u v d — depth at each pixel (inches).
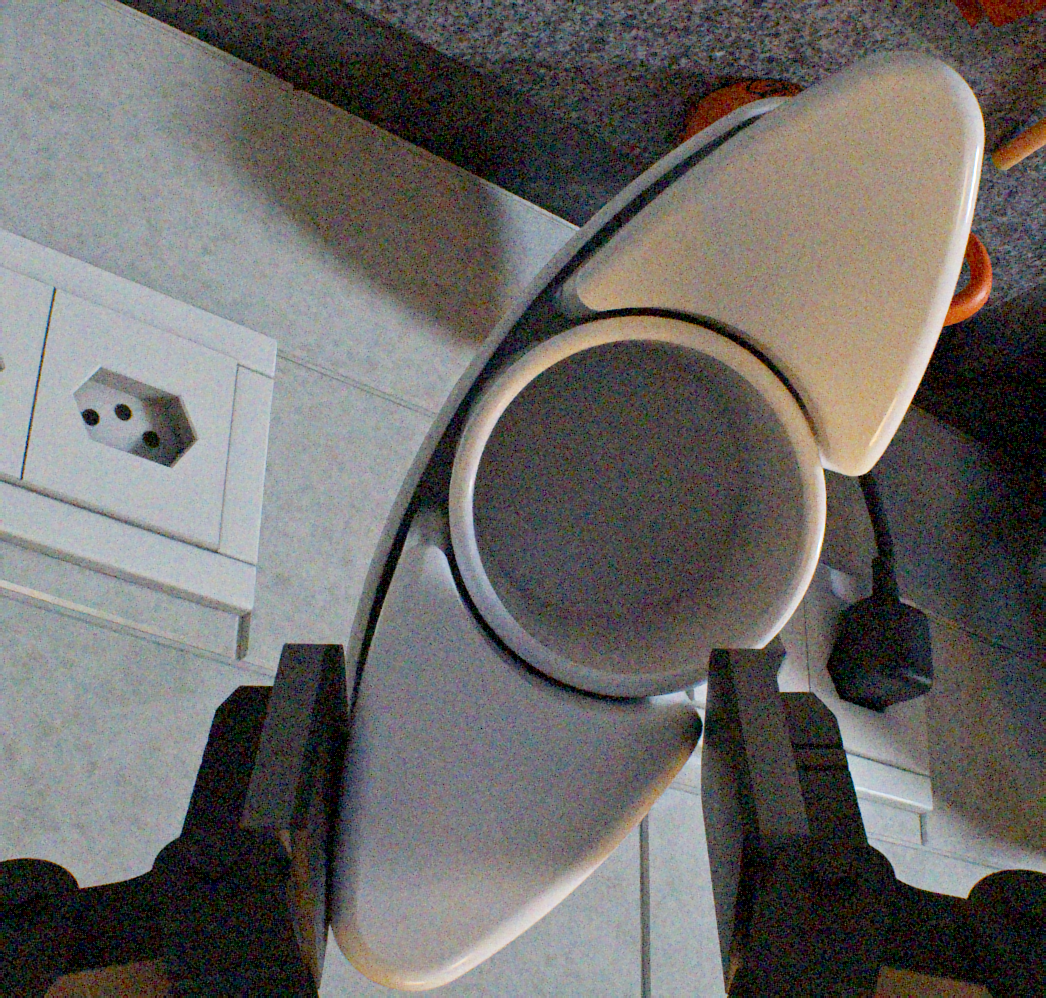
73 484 16.63
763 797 6.45
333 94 21.61
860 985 5.42
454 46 20.59
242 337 18.91
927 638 23.74
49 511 16.43
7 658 15.86
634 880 20.21
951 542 27.74
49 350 17.00
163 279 18.87
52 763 15.77
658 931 20.18
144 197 19.11
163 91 19.89
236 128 20.47
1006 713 27.05
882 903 5.80
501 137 22.41
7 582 16.19
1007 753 26.66
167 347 18.04
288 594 18.44
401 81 21.39
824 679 23.43
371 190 21.65
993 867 25.31
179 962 5.49
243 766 6.86
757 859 6.30
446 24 20.22
